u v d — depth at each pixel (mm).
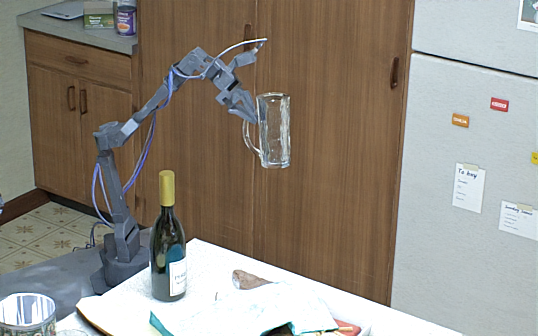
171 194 2486
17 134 4832
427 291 3683
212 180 4345
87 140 4682
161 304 2560
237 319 2487
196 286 2639
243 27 4002
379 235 3967
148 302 2567
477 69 3303
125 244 2864
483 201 3442
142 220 4673
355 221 4008
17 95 4771
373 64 3738
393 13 3627
